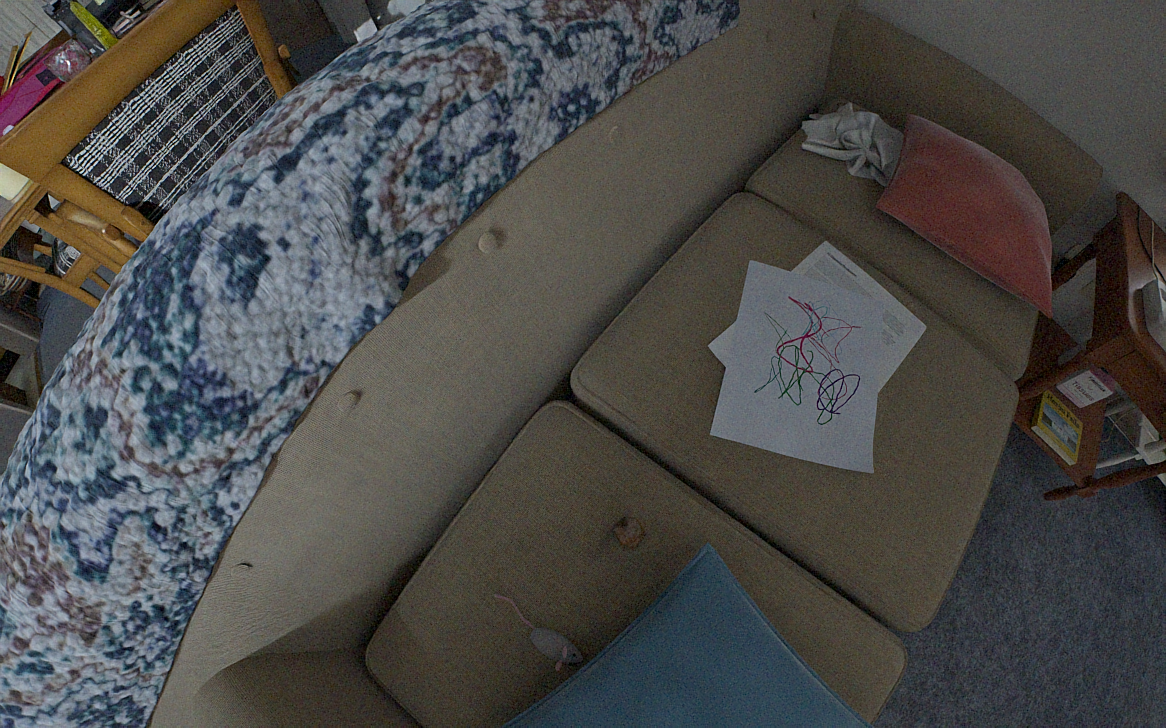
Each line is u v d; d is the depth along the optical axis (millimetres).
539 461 516
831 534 500
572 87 319
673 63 402
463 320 410
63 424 142
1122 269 481
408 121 235
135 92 279
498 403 528
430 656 454
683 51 388
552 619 472
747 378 542
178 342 182
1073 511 938
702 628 397
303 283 234
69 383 145
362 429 368
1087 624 856
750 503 518
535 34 261
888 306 578
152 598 208
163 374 180
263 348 234
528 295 470
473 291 403
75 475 146
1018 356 575
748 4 408
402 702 449
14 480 125
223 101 425
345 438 353
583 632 470
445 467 504
